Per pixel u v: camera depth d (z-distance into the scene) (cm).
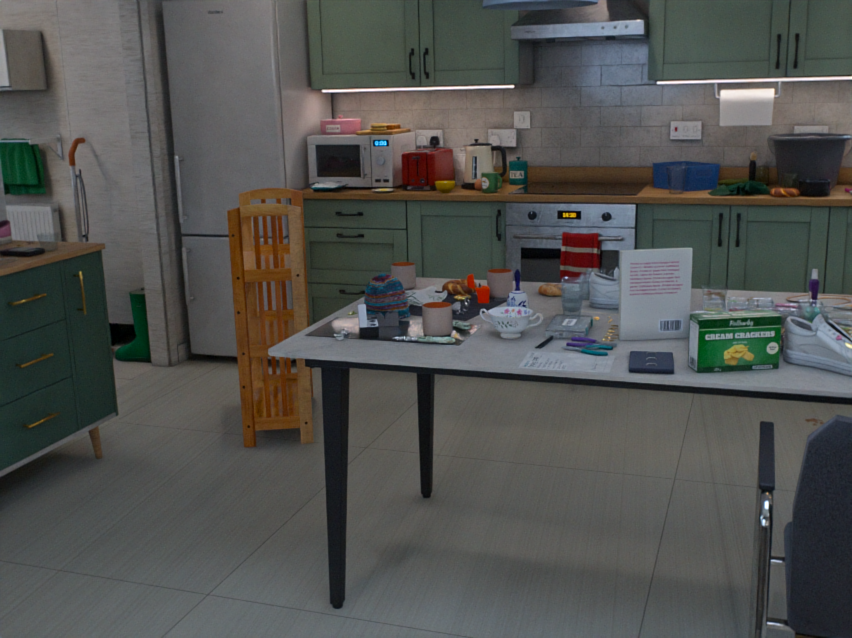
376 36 483.3
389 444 391.5
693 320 218.8
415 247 473.5
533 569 287.9
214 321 509.8
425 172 475.0
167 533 317.6
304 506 335.5
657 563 289.6
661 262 242.9
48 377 346.4
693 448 378.9
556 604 268.3
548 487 345.9
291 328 419.0
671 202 427.5
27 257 342.4
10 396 329.0
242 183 486.0
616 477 353.1
